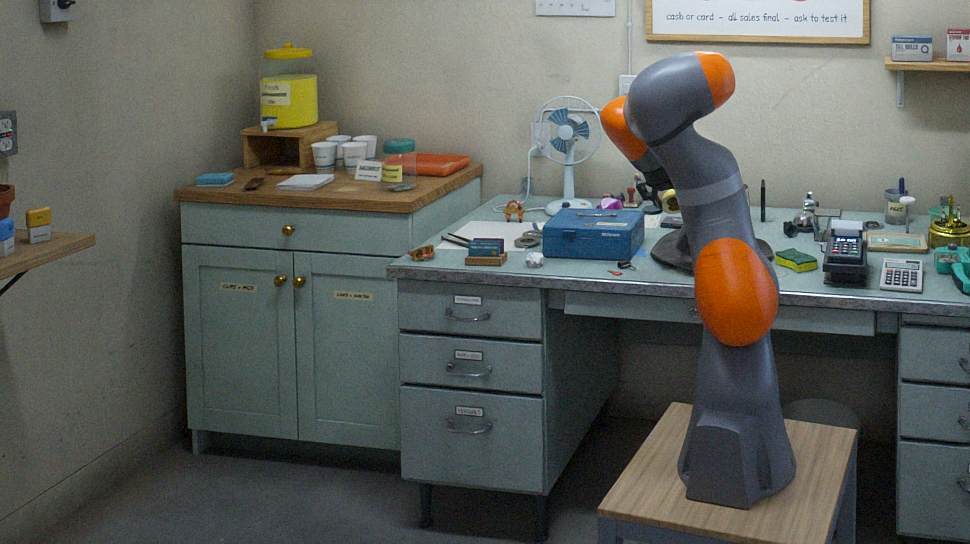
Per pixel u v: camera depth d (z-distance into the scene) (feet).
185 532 8.091
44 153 8.000
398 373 8.797
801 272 7.672
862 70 9.425
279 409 9.071
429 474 7.934
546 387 7.770
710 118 9.734
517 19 10.050
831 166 9.537
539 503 7.947
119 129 8.781
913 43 8.925
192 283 9.140
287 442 9.332
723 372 5.749
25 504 7.855
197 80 9.771
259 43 10.620
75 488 8.341
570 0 9.909
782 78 9.575
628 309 7.530
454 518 8.292
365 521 8.248
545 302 7.727
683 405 6.723
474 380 7.809
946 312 7.033
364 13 10.366
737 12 9.589
